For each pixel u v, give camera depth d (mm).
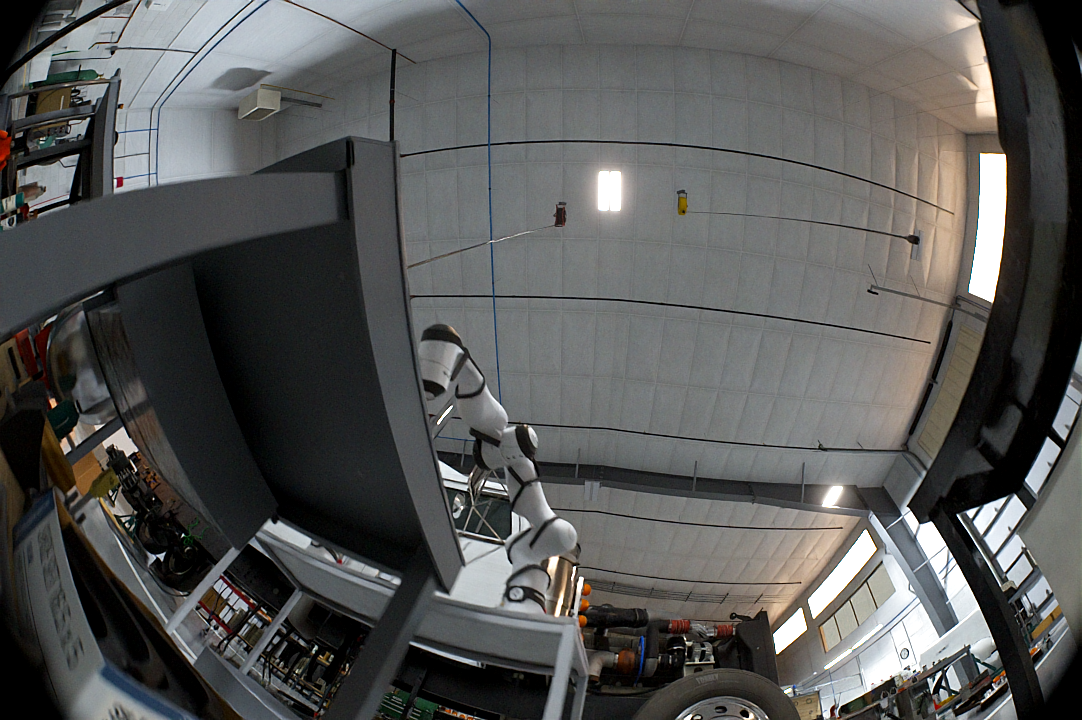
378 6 3082
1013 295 248
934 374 4930
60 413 348
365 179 303
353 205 294
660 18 3813
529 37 4831
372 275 341
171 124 3203
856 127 4126
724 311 6200
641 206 6211
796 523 7785
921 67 2022
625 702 1544
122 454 2390
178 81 2425
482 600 1988
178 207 127
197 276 498
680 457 8032
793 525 7838
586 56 5186
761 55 4223
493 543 2469
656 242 6393
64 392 462
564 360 7727
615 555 10102
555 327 7452
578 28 4461
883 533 5150
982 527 2463
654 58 4951
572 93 5540
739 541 8564
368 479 573
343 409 513
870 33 2099
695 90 5005
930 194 3871
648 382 7544
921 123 3337
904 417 5740
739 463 7627
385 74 5569
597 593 11319
